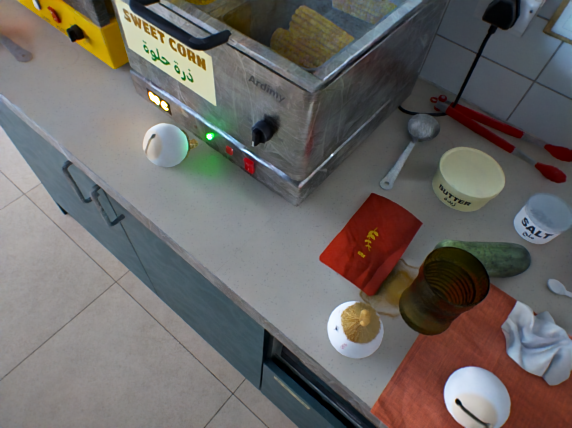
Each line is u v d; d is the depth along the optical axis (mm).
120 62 797
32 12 911
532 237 648
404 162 719
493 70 762
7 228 1616
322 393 889
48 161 1095
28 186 1730
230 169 703
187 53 564
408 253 634
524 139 775
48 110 752
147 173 687
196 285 871
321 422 934
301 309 574
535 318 580
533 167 750
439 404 516
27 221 1638
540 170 733
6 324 1414
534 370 538
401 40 576
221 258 610
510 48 719
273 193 681
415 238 650
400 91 736
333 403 879
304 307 576
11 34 865
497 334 571
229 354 1180
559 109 730
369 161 733
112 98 779
